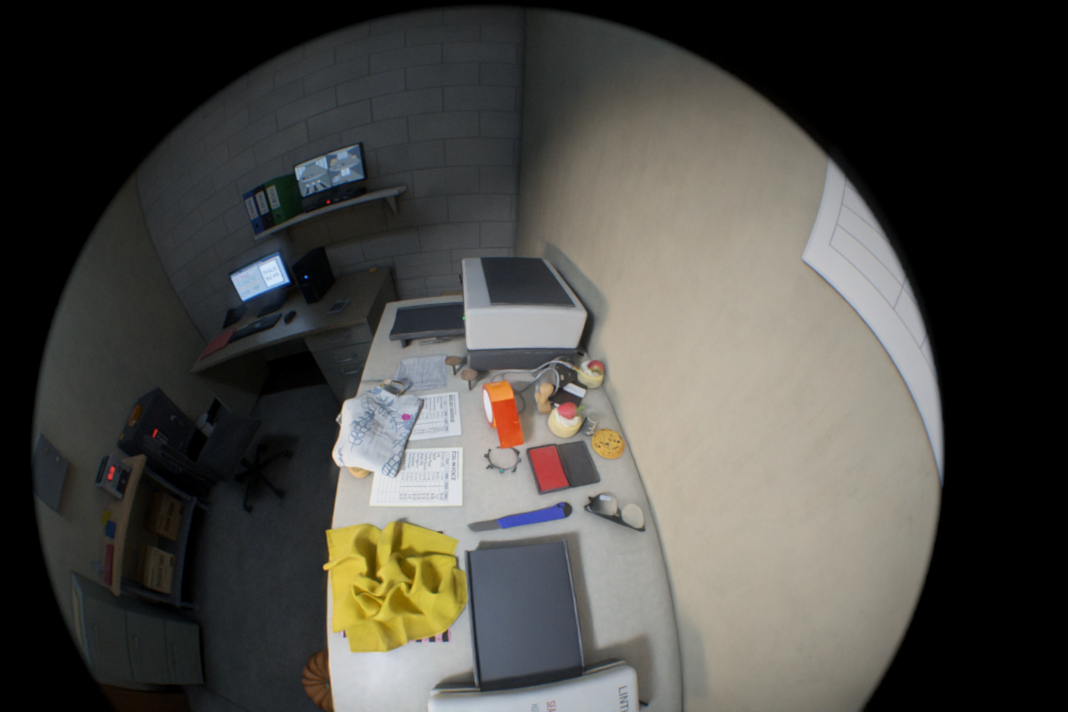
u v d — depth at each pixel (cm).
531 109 58.1
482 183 112.8
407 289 176.4
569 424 59.6
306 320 123.4
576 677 34.2
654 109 14.1
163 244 58.0
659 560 47.8
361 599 40.1
